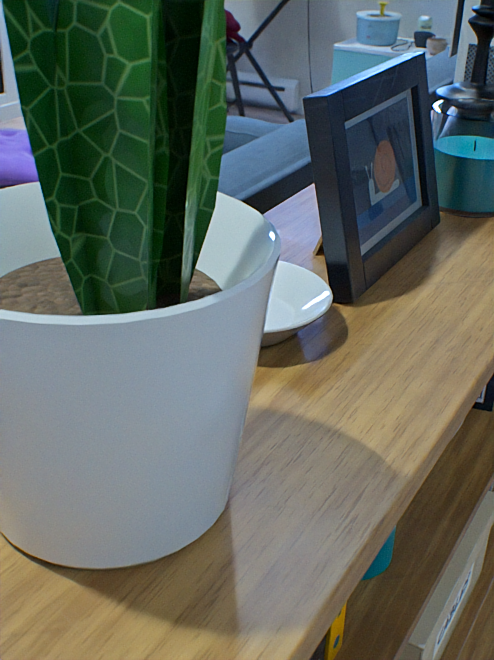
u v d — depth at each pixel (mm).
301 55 4532
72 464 330
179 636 340
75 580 365
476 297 616
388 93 622
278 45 4575
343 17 4338
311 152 562
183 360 314
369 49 3908
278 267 598
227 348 327
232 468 388
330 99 546
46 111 306
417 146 691
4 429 328
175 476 348
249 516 404
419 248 691
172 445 336
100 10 294
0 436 331
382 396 498
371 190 623
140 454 332
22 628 341
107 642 337
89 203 326
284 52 4574
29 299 367
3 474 346
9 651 331
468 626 1091
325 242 584
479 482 892
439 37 4055
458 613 1081
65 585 362
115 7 291
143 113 301
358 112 582
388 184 648
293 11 4457
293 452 448
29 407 315
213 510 384
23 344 297
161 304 366
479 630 1452
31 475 337
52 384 306
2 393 315
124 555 363
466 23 933
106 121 309
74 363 300
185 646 336
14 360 303
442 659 1044
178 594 360
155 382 313
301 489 422
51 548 362
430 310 596
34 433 323
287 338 542
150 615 349
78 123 314
